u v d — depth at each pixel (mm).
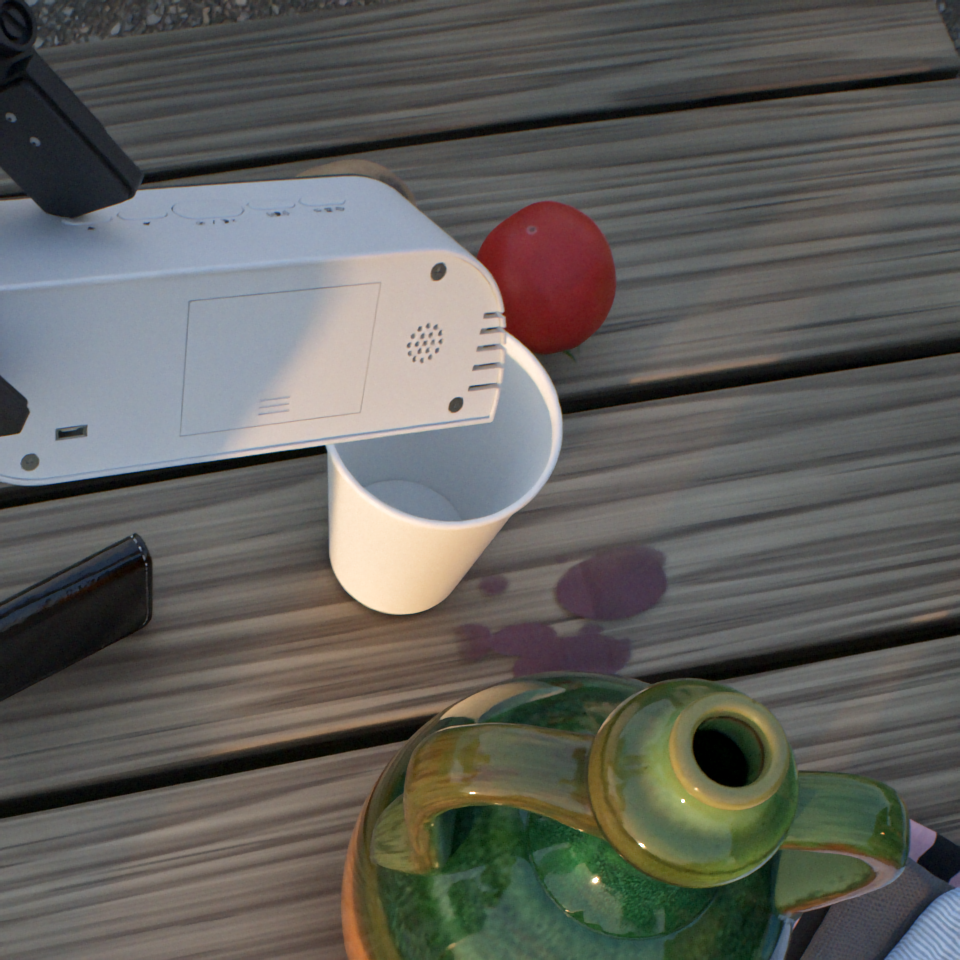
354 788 619
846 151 711
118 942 598
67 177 351
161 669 627
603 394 676
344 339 386
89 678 624
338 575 633
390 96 1059
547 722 453
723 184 702
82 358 358
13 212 366
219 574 639
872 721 640
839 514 663
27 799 621
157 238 363
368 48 1068
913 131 717
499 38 1077
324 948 602
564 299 616
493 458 597
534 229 615
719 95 1079
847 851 385
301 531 645
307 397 394
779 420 672
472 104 1061
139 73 1052
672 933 430
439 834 421
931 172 711
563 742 386
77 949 597
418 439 616
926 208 706
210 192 387
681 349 678
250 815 614
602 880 420
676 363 676
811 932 605
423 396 409
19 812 636
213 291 360
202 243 364
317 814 616
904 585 656
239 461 665
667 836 366
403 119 1055
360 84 1060
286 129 1047
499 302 397
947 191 709
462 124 1057
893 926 596
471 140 1054
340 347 387
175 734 620
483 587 642
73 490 658
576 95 1069
